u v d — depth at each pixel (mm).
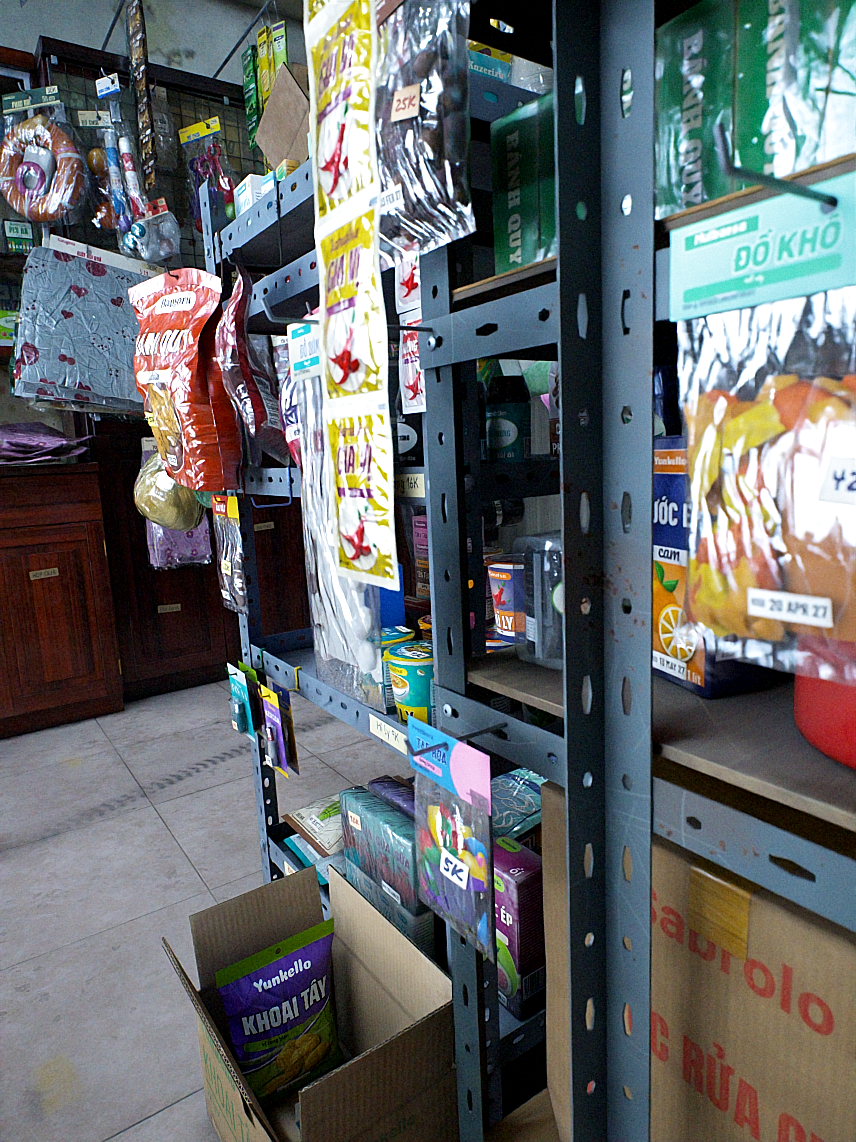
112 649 2405
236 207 1148
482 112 676
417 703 875
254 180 1091
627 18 401
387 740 871
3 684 2233
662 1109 591
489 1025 810
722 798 632
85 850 1611
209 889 1443
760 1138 512
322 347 464
